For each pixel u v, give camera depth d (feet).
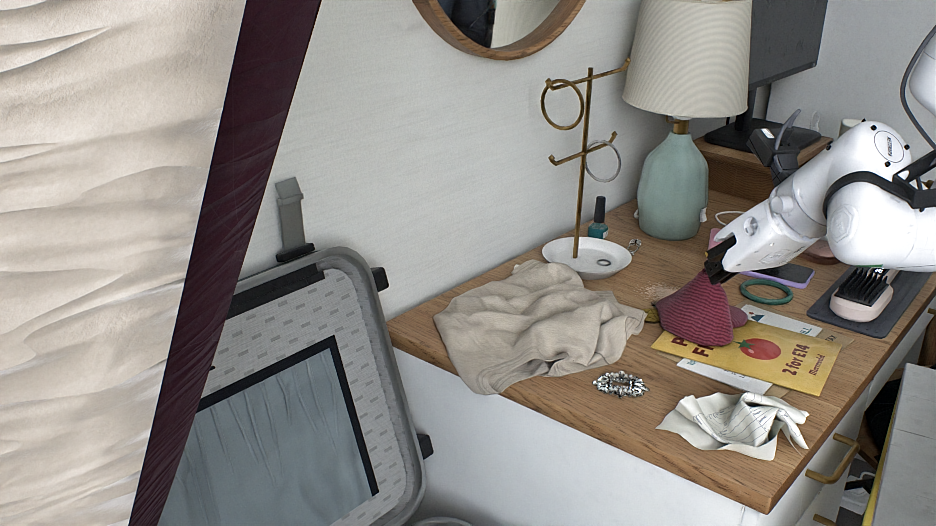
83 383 0.405
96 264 0.364
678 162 4.678
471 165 4.217
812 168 3.054
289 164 3.333
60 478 0.441
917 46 6.018
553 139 4.714
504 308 3.938
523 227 4.725
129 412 0.435
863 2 6.154
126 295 0.384
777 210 3.144
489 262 4.566
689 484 3.114
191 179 0.362
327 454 3.383
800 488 3.366
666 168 4.693
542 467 3.549
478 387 3.475
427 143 3.922
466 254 4.388
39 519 0.455
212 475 3.017
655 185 4.746
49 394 0.398
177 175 0.357
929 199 2.757
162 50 0.318
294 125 3.299
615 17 4.860
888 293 4.111
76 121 0.317
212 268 0.720
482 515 3.870
